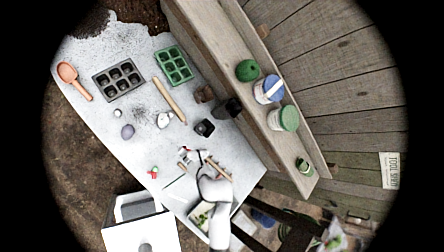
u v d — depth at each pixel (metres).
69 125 1.263
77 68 0.670
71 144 1.264
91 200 1.314
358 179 1.031
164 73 0.884
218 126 1.037
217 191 0.486
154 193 0.825
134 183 1.516
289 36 0.607
